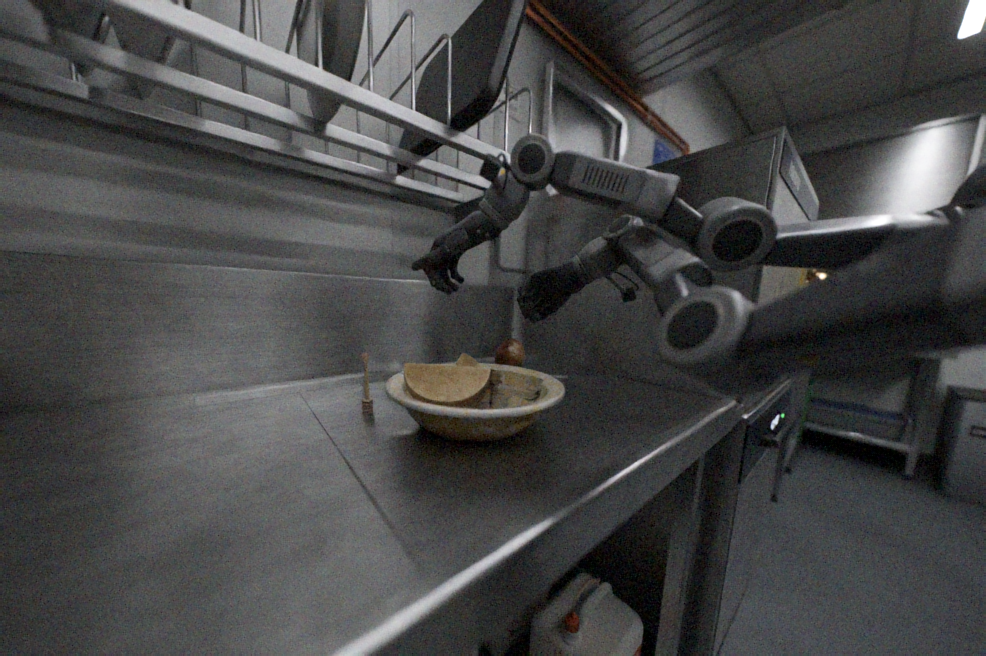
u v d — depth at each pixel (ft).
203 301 2.091
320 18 1.459
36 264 1.657
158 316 1.967
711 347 0.935
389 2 2.644
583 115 4.411
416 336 3.122
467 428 1.406
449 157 3.185
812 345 0.785
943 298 0.594
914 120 7.422
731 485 2.444
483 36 1.956
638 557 3.070
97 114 1.769
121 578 0.749
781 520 5.468
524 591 0.837
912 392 7.699
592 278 1.914
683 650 2.802
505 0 1.853
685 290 1.182
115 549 0.831
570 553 0.966
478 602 0.726
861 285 0.706
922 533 5.270
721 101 7.543
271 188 2.307
